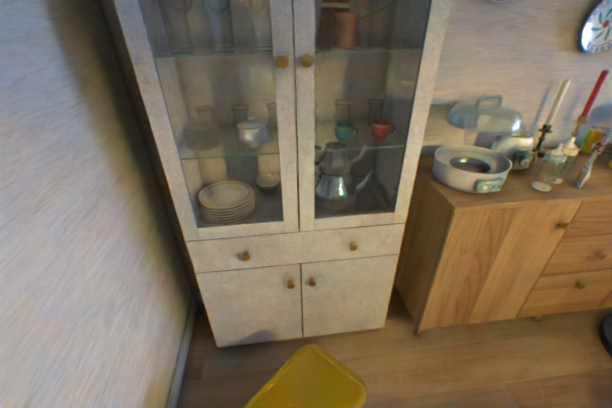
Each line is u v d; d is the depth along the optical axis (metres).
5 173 0.549
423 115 0.889
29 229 0.592
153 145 1.177
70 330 0.682
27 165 0.599
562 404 1.233
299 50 0.754
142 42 0.704
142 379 0.995
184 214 0.968
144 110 1.104
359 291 1.280
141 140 1.129
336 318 1.360
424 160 1.292
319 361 1.018
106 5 0.927
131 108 1.068
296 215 1.026
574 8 1.100
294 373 0.986
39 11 0.663
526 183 1.118
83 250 0.748
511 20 1.095
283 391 0.940
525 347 1.440
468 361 1.385
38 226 0.614
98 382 0.767
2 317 0.521
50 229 0.646
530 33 1.128
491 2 1.055
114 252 0.887
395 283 1.599
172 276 1.337
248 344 1.464
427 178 1.157
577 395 1.261
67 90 0.735
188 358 1.408
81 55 0.802
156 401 1.085
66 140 0.718
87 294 0.751
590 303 1.431
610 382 1.304
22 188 0.583
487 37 1.116
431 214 1.167
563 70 1.221
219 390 1.289
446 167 1.069
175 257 1.394
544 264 1.228
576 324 1.541
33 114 0.624
